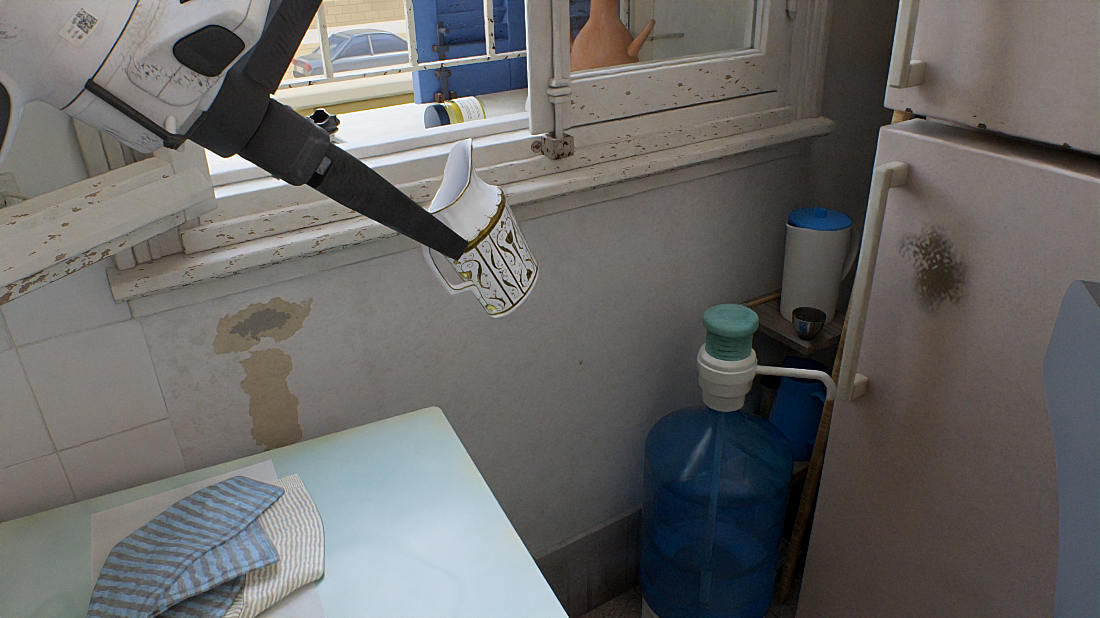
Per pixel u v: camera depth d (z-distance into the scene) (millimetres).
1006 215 895
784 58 1360
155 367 975
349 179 439
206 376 1017
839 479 1245
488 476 1367
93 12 342
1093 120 786
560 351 1346
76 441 948
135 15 353
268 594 746
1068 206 831
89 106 365
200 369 1009
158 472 1023
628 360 1449
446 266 1155
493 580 777
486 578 780
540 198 1133
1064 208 836
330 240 981
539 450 1412
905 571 1174
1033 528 968
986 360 967
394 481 920
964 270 960
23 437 911
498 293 588
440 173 1078
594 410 1451
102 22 344
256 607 737
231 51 359
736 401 1308
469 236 557
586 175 1166
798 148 1453
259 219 949
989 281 935
